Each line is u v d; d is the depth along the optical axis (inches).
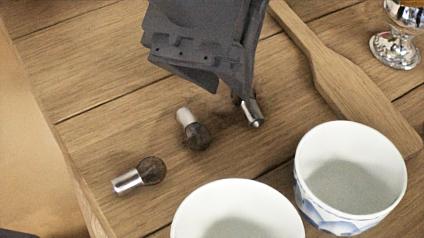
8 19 20.42
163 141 16.30
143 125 16.71
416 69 19.35
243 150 16.19
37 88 17.65
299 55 19.46
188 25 12.64
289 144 16.43
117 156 15.80
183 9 11.73
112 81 18.03
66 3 21.24
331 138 14.52
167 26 13.09
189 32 12.73
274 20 20.89
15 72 29.09
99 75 18.21
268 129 16.83
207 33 12.49
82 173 15.29
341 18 21.33
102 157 15.75
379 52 19.57
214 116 17.12
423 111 17.74
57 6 21.08
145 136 16.40
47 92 17.54
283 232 12.76
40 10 20.87
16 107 31.08
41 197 39.18
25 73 19.09
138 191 14.97
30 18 20.48
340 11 21.69
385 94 18.25
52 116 16.78
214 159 15.90
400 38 18.93
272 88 18.15
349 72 18.28
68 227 44.61
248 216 13.47
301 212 13.55
